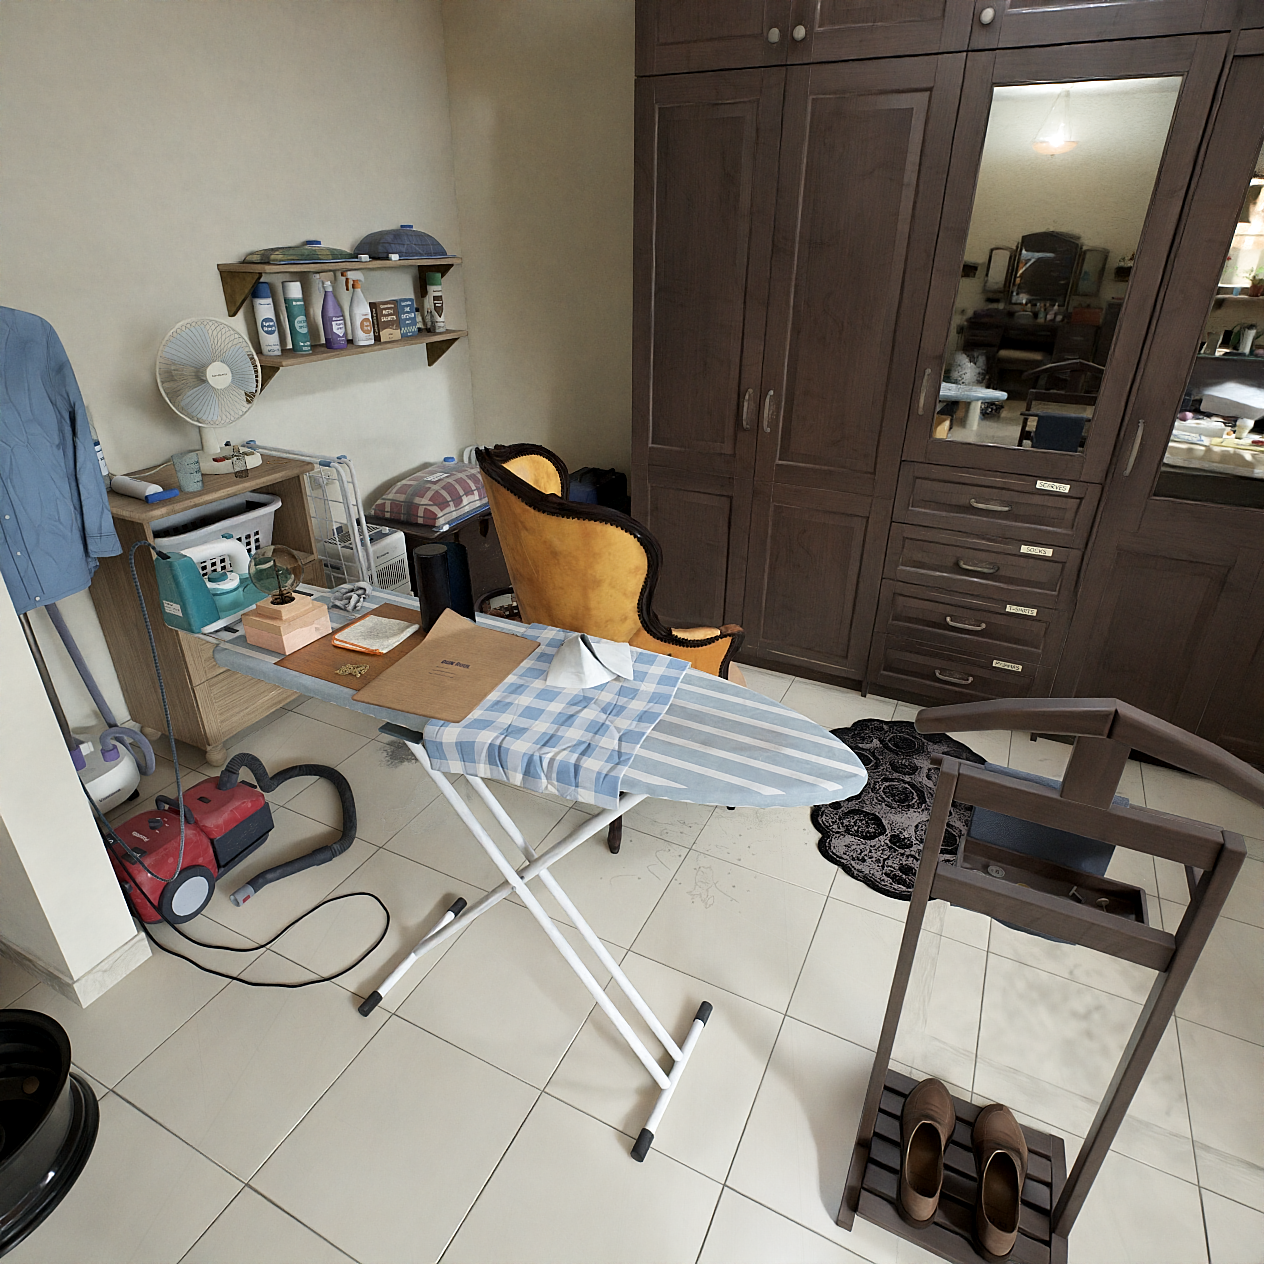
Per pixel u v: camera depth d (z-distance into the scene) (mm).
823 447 2707
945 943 1994
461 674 1395
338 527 3203
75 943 1767
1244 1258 1385
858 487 2707
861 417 2612
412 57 3247
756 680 3152
